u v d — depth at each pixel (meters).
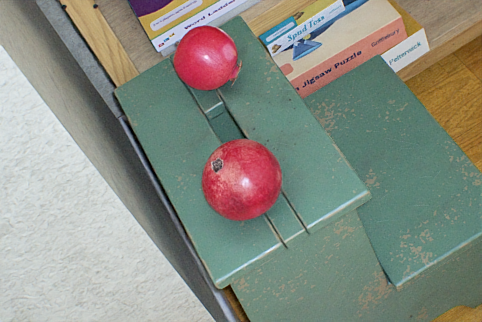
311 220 1.095
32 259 1.055
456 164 1.337
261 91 1.239
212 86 1.229
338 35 1.568
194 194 1.176
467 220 1.279
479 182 1.307
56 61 1.298
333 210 1.094
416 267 1.264
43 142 0.953
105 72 1.729
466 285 1.378
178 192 1.187
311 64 1.550
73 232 1.055
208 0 1.403
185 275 1.262
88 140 1.102
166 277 1.177
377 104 1.449
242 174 1.068
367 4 1.588
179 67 1.222
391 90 1.456
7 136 0.928
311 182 1.127
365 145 1.411
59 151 0.970
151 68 1.336
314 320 1.267
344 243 1.177
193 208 1.164
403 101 1.435
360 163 1.395
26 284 1.078
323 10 1.574
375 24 1.555
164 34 1.396
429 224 1.296
